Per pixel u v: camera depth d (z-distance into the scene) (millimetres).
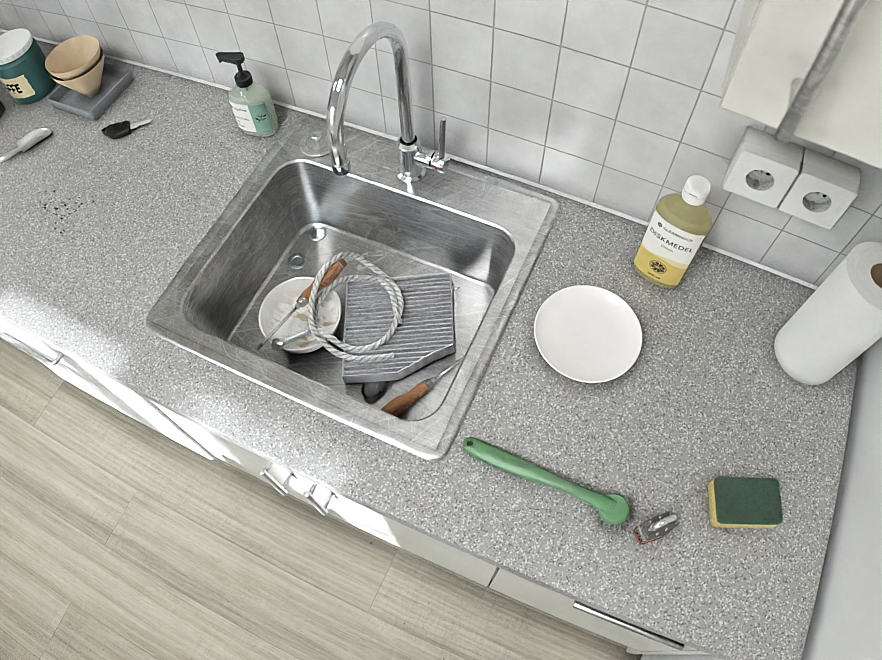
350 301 1174
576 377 920
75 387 1922
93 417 1874
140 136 1188
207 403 926
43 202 1117
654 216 904
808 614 771
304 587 1646
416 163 1070
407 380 1124
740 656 751
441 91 1013
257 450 892
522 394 928
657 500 851
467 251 1159
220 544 1698
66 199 1118
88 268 1043
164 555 1682
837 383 927
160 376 947
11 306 1010
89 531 1709
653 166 954
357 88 1090
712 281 1015
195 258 1044
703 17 714
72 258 1054
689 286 1011
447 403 920
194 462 1809
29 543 1687
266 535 1711
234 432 905
